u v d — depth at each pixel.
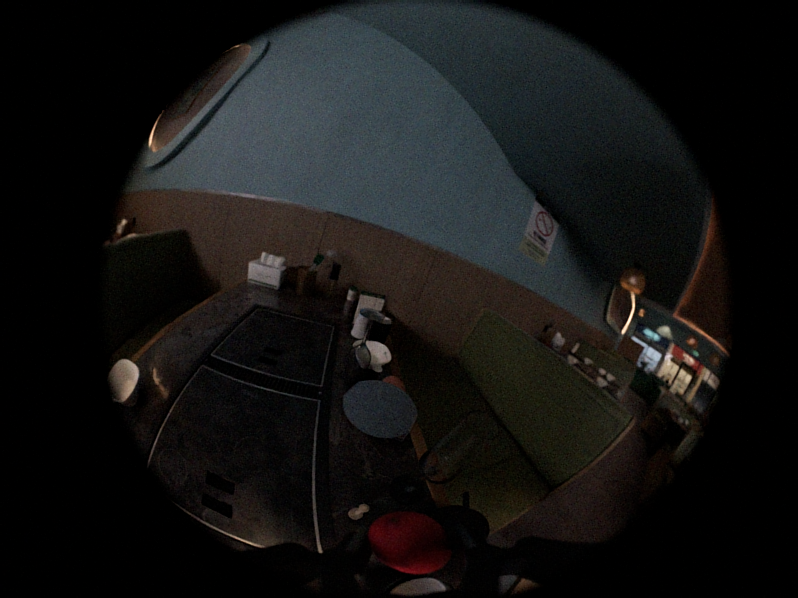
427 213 1.026
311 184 0.784
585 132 0.383
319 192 0.816
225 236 0.692
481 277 1.272
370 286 1.082
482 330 1.280
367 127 0.726
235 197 0.633
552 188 0.968
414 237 1.063
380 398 0.343
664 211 0.297
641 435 0.999
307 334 0.566
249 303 0.554
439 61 0.487
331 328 0.664
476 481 0.472
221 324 0.380
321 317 0.705
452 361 1.396
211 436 0.131
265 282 0.725
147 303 0.274
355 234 0.947
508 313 1.488
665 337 2.885
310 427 0.278
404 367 1.118
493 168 1.003
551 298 1.766
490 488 0.437
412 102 0.702
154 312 0.340
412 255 1.081
